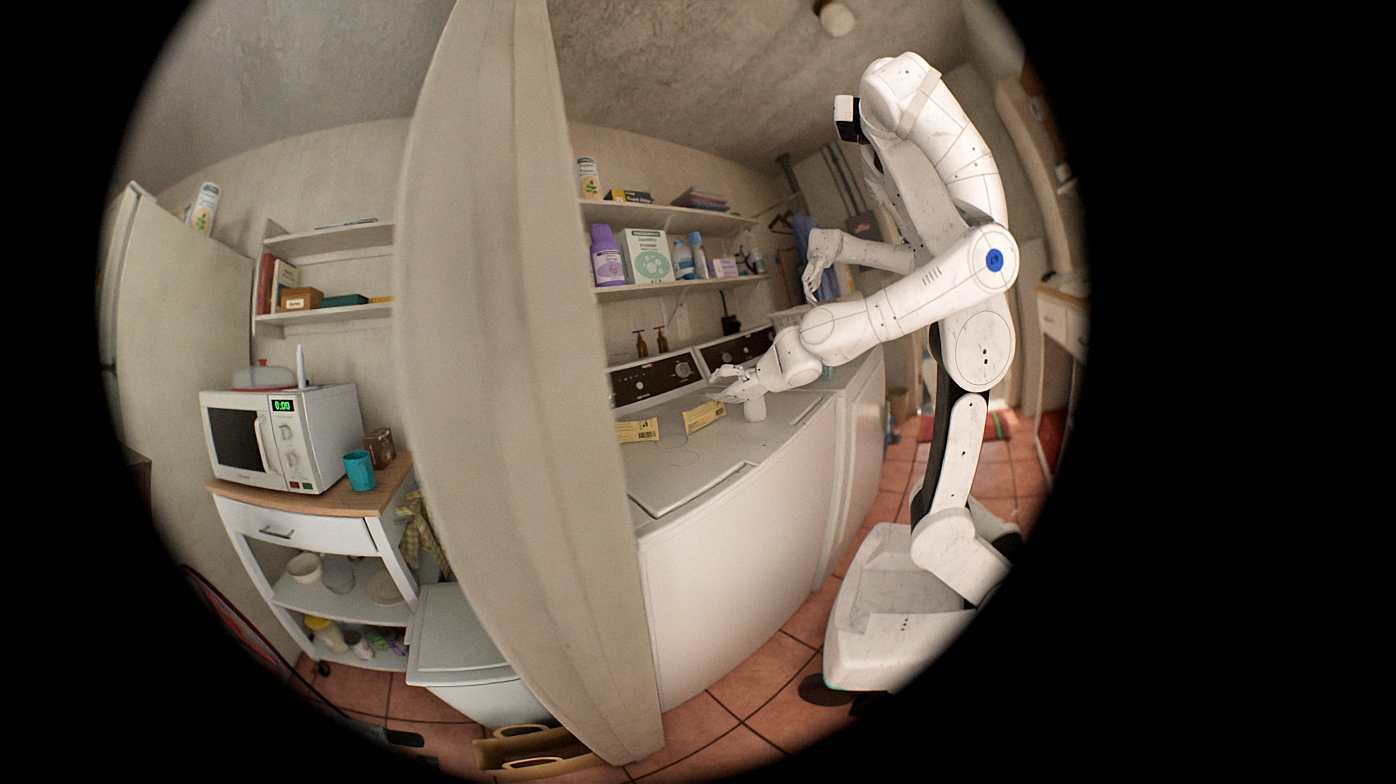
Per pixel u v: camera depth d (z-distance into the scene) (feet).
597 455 0.579
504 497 0.480
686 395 3.080
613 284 3.160
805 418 1.532
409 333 0.505
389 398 2.647
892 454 2.818
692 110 4.514
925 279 0.604
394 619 0.878
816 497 1.433
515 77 0.732
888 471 2.502
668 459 1.577
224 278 1.327
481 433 0.500
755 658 0.808
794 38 2.449
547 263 0.638
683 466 1.433
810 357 1.170
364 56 1.974
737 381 1.640
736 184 6.212
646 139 5.244
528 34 0.815
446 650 0.595
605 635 0.428
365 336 2.681
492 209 0.577
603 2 2.247
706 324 4.700
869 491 1.862
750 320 5.232
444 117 0.611
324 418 1.529
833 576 1.373
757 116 4.589
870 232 4.560
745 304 4.924
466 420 0.495
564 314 0.627
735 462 1.298
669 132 5.200
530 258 0.625
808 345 1.139
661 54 3.175
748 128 5.028
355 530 1.044
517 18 0.824
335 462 1.476
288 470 1.009
